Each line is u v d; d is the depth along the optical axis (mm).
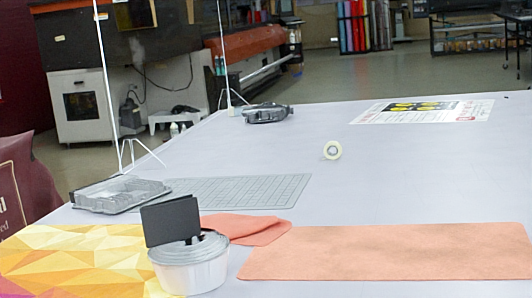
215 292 1060
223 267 1077
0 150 3348
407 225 1259
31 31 8437
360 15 14480
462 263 1055
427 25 16833
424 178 1567
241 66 9523
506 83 8350
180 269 1032
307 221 1355
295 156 1941
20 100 8149
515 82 8355
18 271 1242
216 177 1790
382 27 14839
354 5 14482
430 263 1071
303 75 11759
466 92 7978
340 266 1102
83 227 1478
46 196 3717
